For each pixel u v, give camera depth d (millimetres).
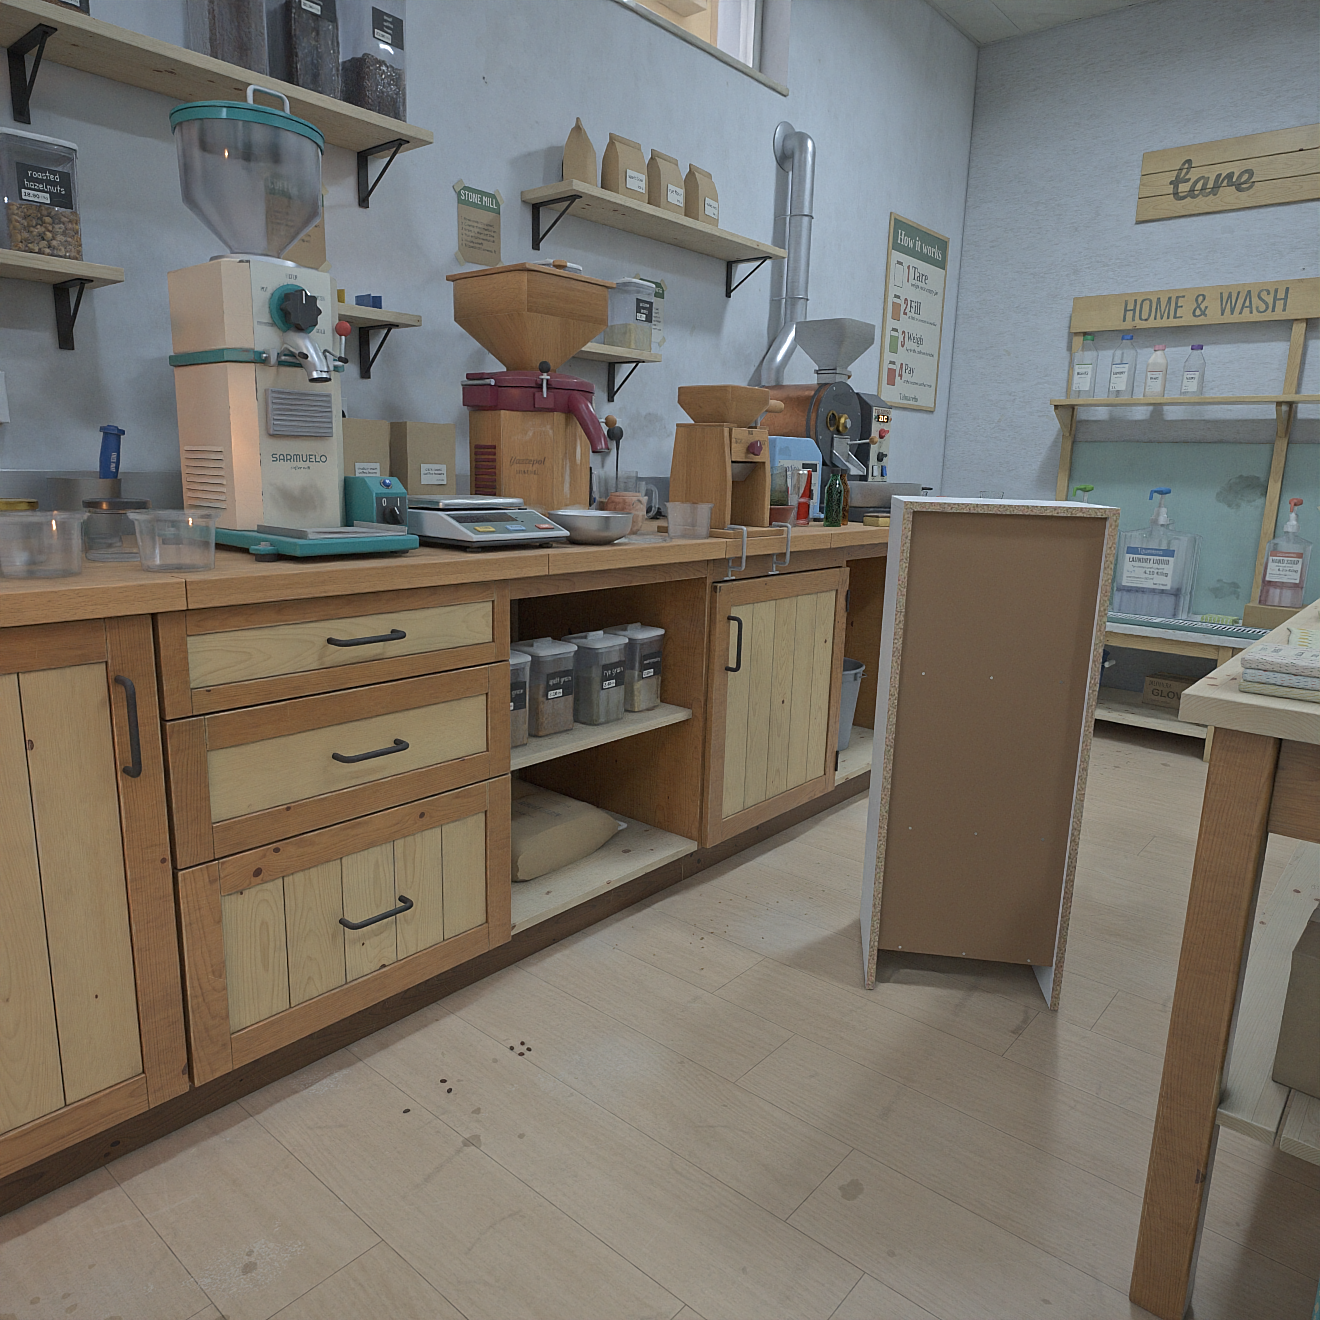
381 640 1443
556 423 2019
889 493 2856
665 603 2227
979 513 1670
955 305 4313
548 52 2384
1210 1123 1087
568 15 2414
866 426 3143
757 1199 1326
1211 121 3599
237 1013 1404
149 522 1823
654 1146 1422
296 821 1423
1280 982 1360
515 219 2385
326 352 1537
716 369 3080
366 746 1504
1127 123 3781
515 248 2398
